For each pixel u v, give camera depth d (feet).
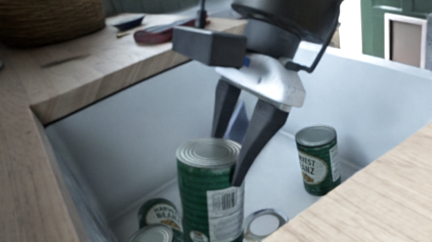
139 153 1.924
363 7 8.001
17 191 0.772
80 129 1.557
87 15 2.619
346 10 8.592
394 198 0.712
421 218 0.668
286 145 2.488
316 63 0.875
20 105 1.315
